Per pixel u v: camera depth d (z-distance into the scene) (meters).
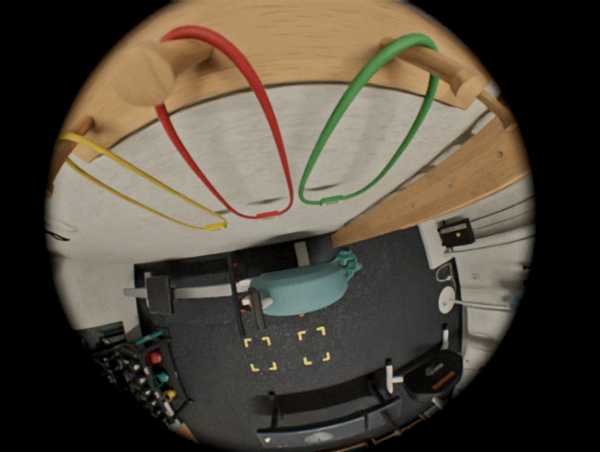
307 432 0.435
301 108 0.138
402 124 0.170
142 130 0.104
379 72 0.085
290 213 0.502
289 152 0.207
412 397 0.501
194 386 0.841
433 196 0.292
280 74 0.086
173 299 0.854
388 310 1.110
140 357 0.588
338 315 1.121
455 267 1.151
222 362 0.971
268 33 0.055
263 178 0.261
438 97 0.099
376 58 0.053
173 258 1.140
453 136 0.190
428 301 1.100
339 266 0.652
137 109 0.071
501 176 0.111
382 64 0.055
